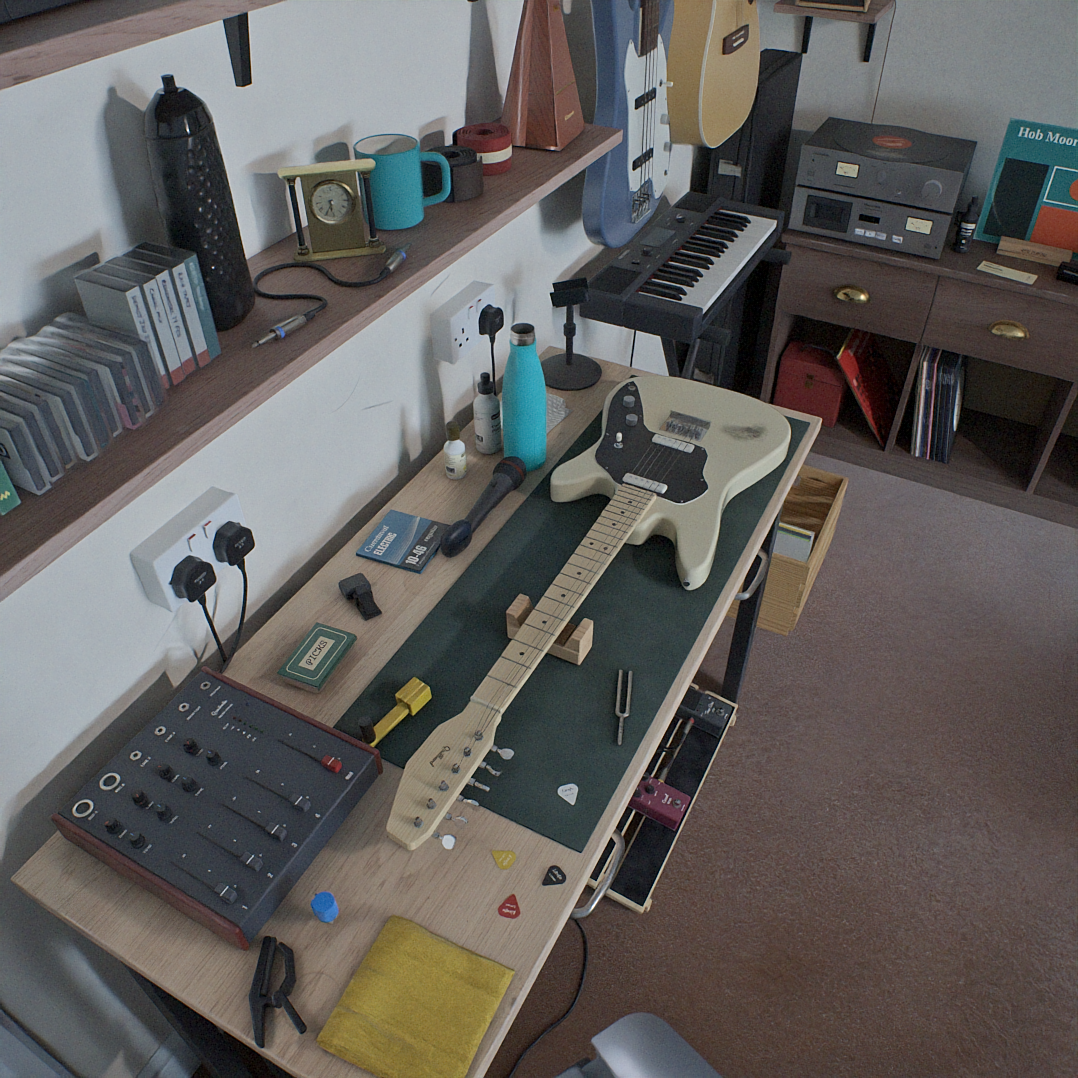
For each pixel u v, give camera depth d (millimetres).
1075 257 2286
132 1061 1367
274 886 921
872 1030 1568
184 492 1103
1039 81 2282
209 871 927
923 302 2360
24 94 766
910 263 2303
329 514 1401
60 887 961
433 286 1461
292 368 895
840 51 2466
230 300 925
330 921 914
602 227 1637
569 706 1143
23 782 1010
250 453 1191
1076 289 2190
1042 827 1864
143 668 1133
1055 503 2538
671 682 1171
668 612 1264
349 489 1429
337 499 1407
